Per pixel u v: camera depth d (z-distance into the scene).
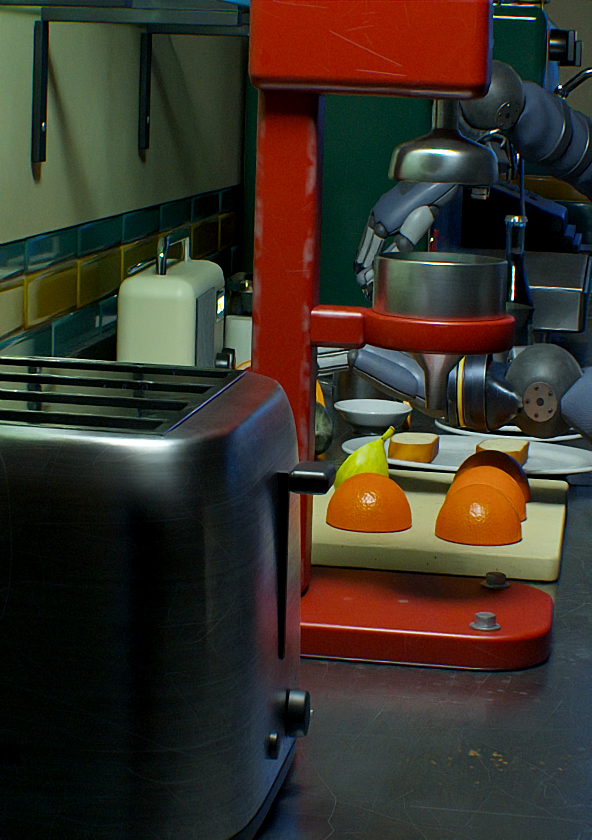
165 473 0.990
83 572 0.985
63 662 0.989
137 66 2.440
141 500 0.985
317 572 1.572
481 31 1.416
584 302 2.939
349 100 2.946
